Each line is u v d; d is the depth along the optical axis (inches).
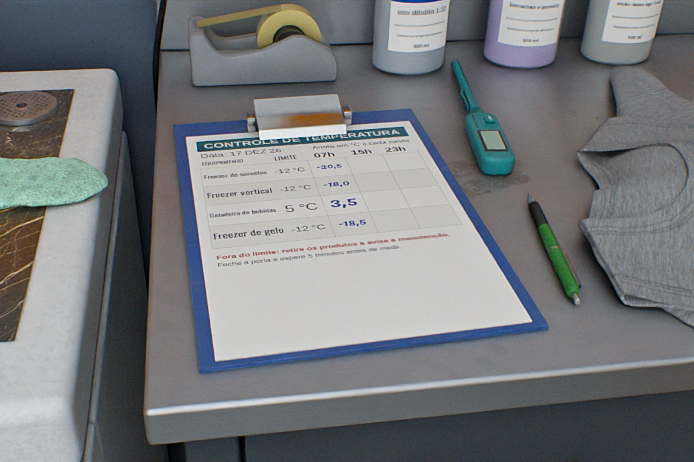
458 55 37.16
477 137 29.29
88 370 21.63
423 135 30.43
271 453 21.61
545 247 24.75
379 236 24.87
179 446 51.58
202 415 19.34
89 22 36.02
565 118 32.24
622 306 22.75
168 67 35.08
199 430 19.60
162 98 32.59
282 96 33.08
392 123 31.05
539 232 25.29
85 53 36.75
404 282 23.05
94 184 25.85
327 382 20.00
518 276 23.73
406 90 33.91
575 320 22.20
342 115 30.55
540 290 23.23
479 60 36.76
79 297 21.92
